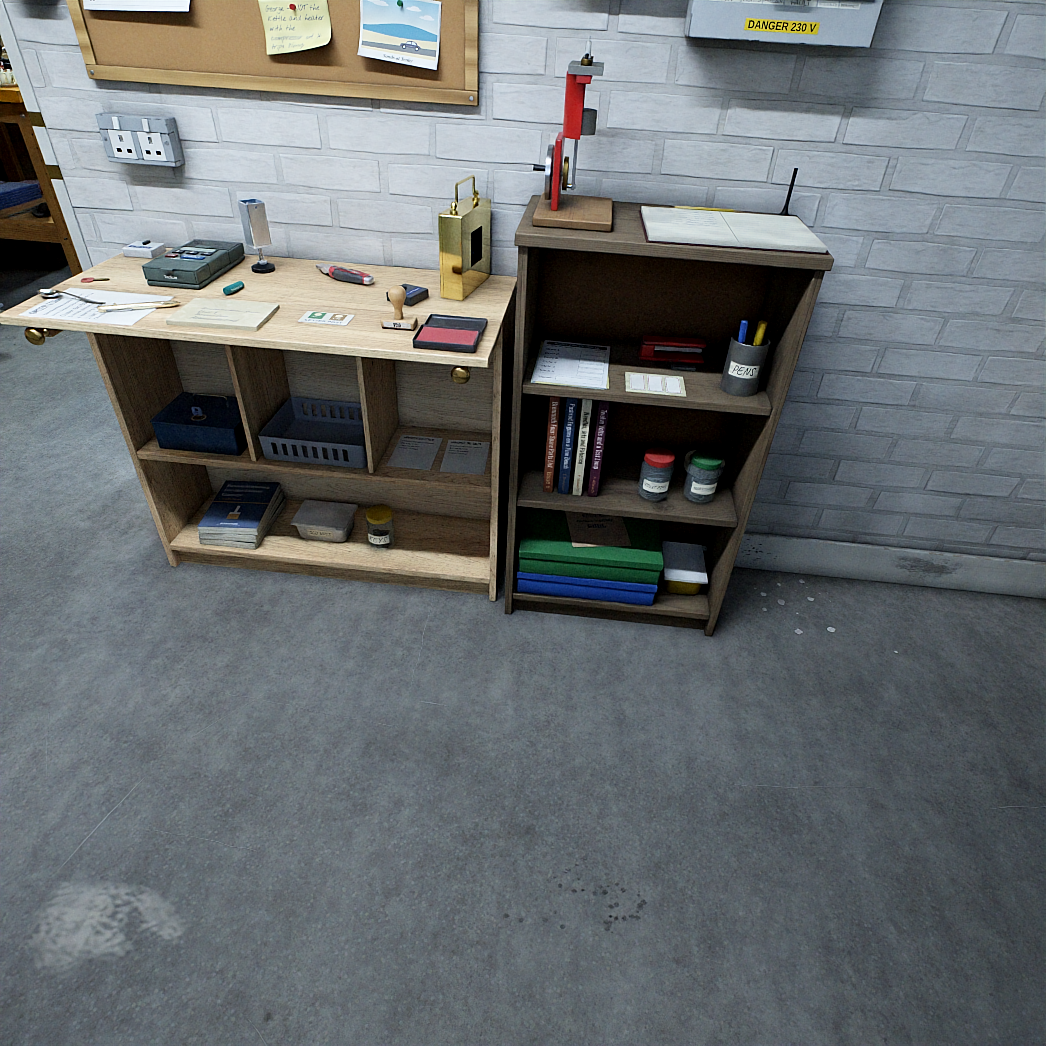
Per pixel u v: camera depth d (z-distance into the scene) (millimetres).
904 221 1360
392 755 1395
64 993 1042
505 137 1342
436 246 1484
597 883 1212
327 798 1314
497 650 1634
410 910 1161
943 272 1410
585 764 1400
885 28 1181
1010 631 1771
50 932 1107
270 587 1767
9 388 2539
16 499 2009
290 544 1788
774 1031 1048
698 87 1261
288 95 1337
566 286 1492
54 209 2945
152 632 1626
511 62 1266
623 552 1623
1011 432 1608
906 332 1492
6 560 1799
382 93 1304
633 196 1383
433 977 1083
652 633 1703
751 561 1904
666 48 1230
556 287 1495
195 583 1765
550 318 1539
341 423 1734
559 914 1167
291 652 1598
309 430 1700
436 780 1355
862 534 1830
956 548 1824
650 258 1438
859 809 1350
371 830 1268
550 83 1281
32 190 3284
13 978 1054
